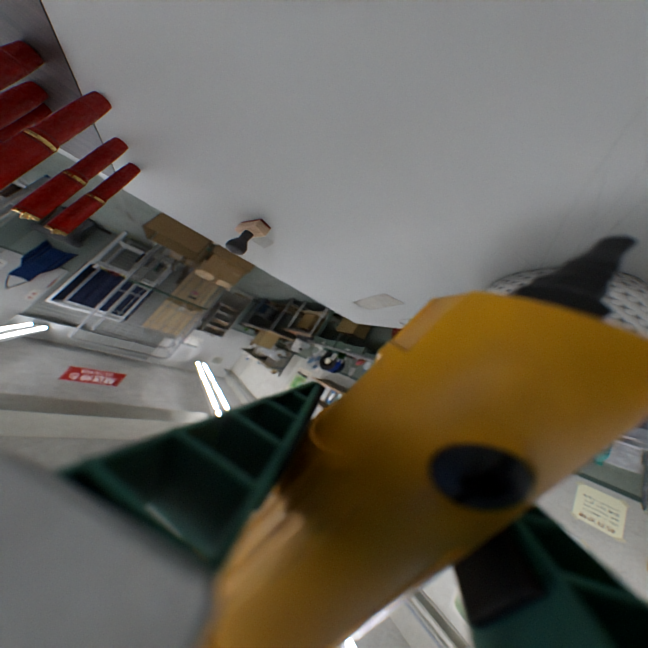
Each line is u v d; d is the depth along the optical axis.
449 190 0.122
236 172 0.170
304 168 0.143
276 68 0.095
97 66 0.125
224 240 0.323
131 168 0.208
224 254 1.681
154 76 0.119
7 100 0.146
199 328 4.747
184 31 0.094
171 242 1.762
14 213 2.805
